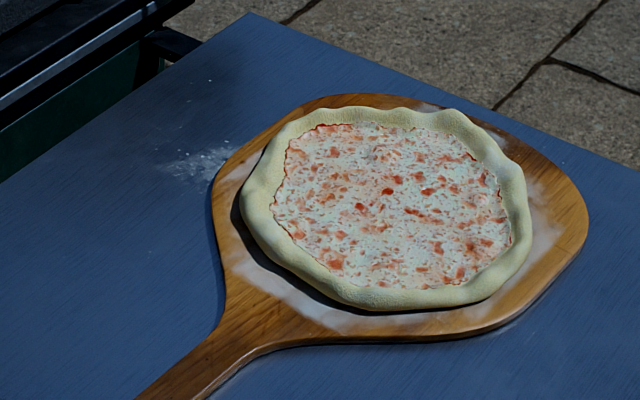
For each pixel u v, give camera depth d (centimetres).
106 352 102.3
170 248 112.2
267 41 138.5
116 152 122.6
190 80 132.3
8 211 115.4
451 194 116.5
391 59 302.5
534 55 306.0
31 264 110.0
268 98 130.2
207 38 307.3
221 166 121.4
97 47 138.1
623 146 278.9
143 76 148.0
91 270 109.7
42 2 133.7
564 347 104.3
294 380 100.7
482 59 303.8
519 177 117.0
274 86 131.9
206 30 310.0
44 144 137.4
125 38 142.0
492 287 106.0
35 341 103.0
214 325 105.1
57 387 99.2
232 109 128.6
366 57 302.9
